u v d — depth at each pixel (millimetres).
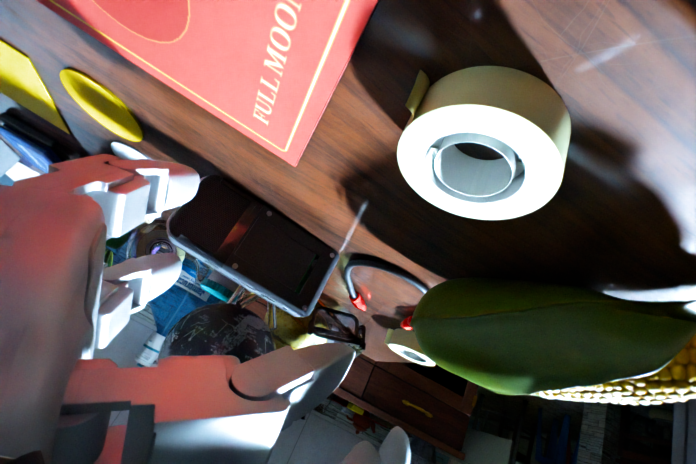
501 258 190
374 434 1821
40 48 220
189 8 137
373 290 322
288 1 116
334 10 112
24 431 63
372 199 197
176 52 162
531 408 3454
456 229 186
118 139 289
